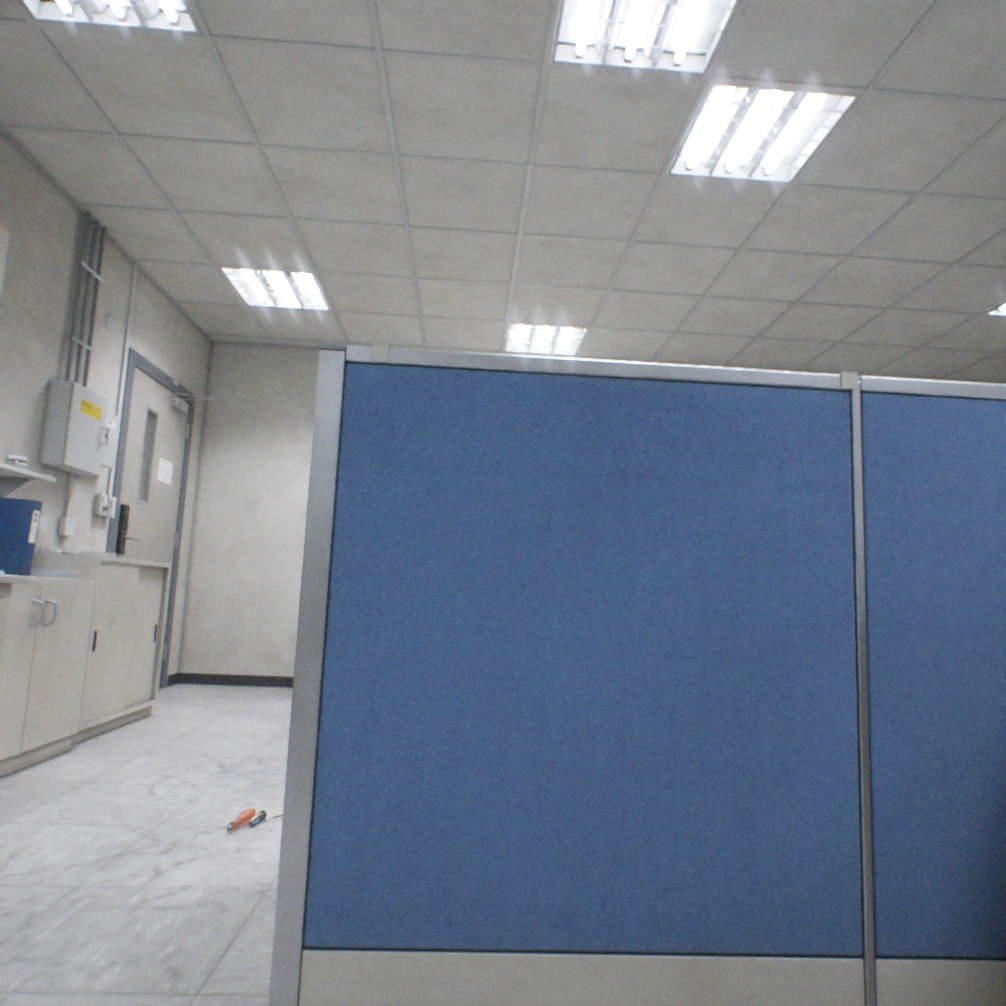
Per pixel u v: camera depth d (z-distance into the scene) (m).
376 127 2.912
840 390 1.383
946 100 2.620
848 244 3.684
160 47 2.527
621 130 2.868
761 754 1.279
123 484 4.250
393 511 1.298
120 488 4.193
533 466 1.324
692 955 1.234
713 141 3.027
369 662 1.261
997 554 1.354
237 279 4.584
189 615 5.258
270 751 3.164
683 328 4.896
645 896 1.236
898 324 4.677
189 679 5.197
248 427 5.464
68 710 2.957
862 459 1.366
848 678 1.306
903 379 1.387
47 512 3.491
